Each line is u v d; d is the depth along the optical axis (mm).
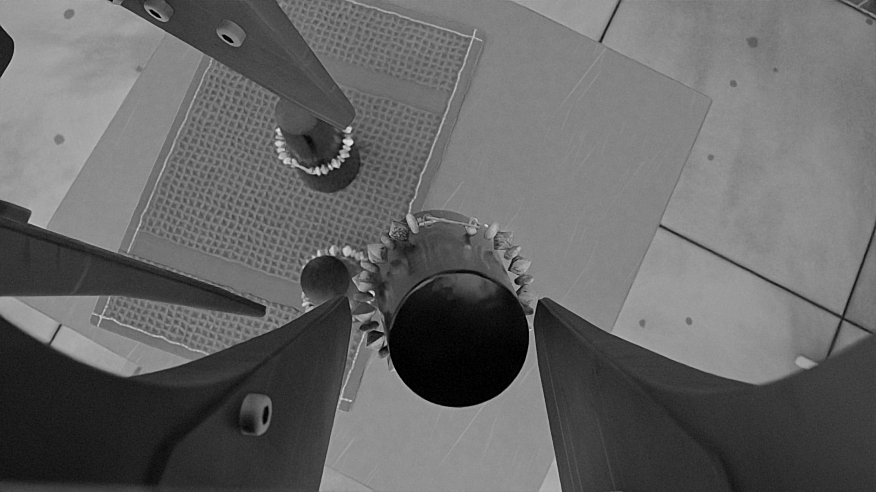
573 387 109
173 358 389
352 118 143
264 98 415
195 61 420
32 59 1442
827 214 1457
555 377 124
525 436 389
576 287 406
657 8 1525
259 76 140
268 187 405
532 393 394
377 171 410
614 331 1393
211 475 66
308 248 400
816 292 1425
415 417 389
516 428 390
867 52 1531
